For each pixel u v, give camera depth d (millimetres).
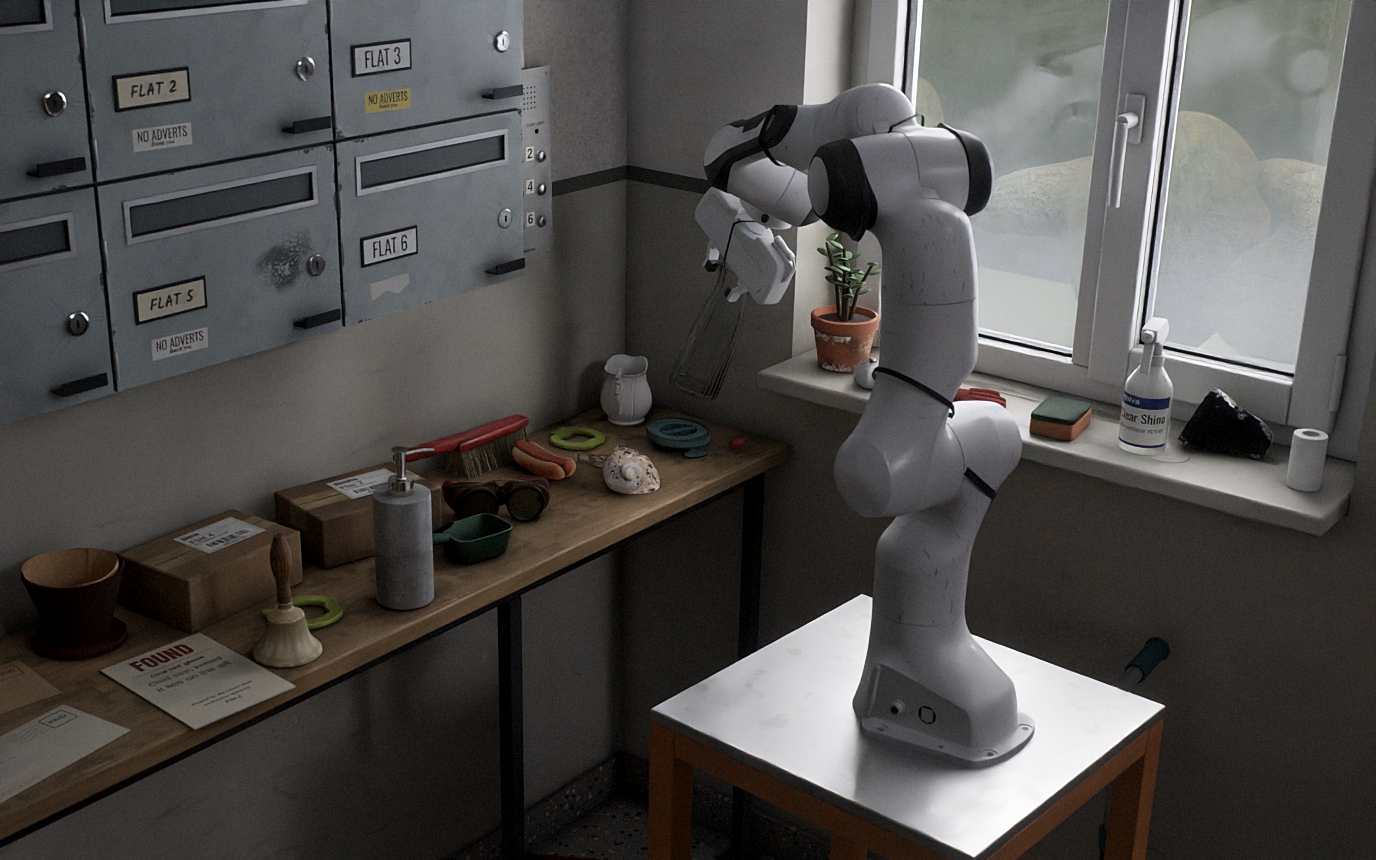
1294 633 2408
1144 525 2504
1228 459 2421
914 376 1943
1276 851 2516
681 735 2102
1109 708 2154
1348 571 2336
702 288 2884
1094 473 2417
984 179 1991
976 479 2003
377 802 2789
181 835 2470
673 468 2737
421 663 2795
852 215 1956
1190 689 2530
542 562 2401
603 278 2934
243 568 2219
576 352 2923
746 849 3110
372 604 2262
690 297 2905
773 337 2821
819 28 2651
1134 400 2407
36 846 2273
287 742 2595
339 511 2356
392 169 2154
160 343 1935
